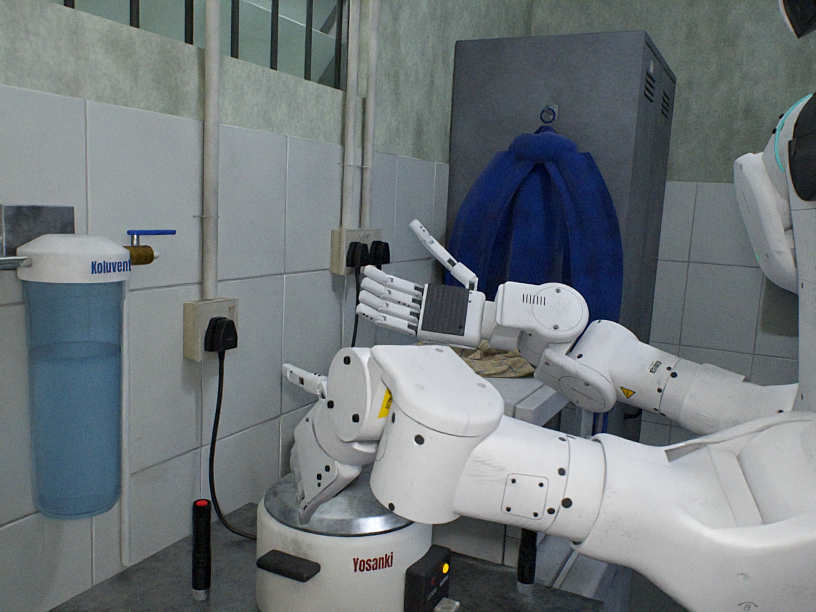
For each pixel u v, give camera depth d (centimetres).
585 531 52.0
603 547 51.8
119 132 91.0
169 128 98.4
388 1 148.3
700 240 214.6
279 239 123.3
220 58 106.4
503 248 173.9
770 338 209.1
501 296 93.7
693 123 212.4
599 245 157.4
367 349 59.1
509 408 108.4
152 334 99.8
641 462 52.7
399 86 156.5
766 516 51.2
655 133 189.0
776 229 80.5
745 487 53.9
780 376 209.1
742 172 83.5
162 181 98.3
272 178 119.7
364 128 145.4
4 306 79.8
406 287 98.3
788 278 82.7
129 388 95.8
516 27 218.3
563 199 161.1
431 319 95.5
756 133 205.4
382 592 84.4
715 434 57.5
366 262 138.8
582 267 160.7
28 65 79.7
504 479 51.3
